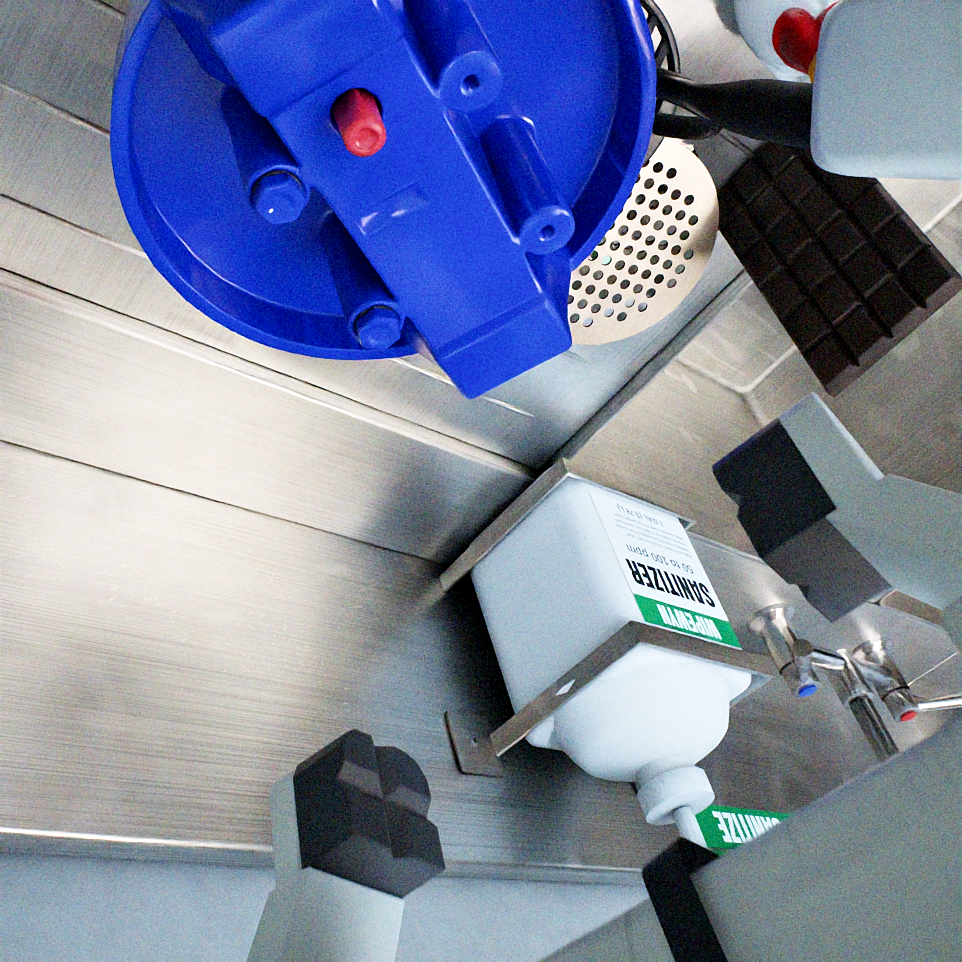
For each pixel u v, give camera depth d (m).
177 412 0.683
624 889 0.806
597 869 0.762
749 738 1.022
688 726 0.727
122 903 0.548
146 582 0.665
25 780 0.529
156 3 0.220
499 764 0.761
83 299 0.618
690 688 0.726
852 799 0.085
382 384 0.730
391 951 0.143
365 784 0.143
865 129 0.210
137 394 0.663
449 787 0.719
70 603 0.618
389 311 0.265
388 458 0.767
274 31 0.203
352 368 0.712
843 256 0.585
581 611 0.744
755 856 0.088
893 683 1.174
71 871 0.542
